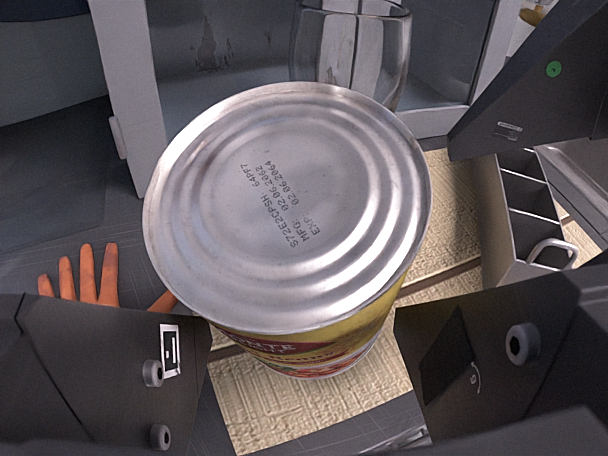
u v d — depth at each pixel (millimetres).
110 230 372
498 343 55
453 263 365
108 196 409
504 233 315
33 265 329
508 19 408
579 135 131
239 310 77
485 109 127
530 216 321
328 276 79
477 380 61
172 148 100
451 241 386
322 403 264
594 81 111
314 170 94
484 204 395
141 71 301
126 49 278
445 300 79
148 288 326
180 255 85
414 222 84
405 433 249
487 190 393
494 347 56
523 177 364
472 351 65
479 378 60
